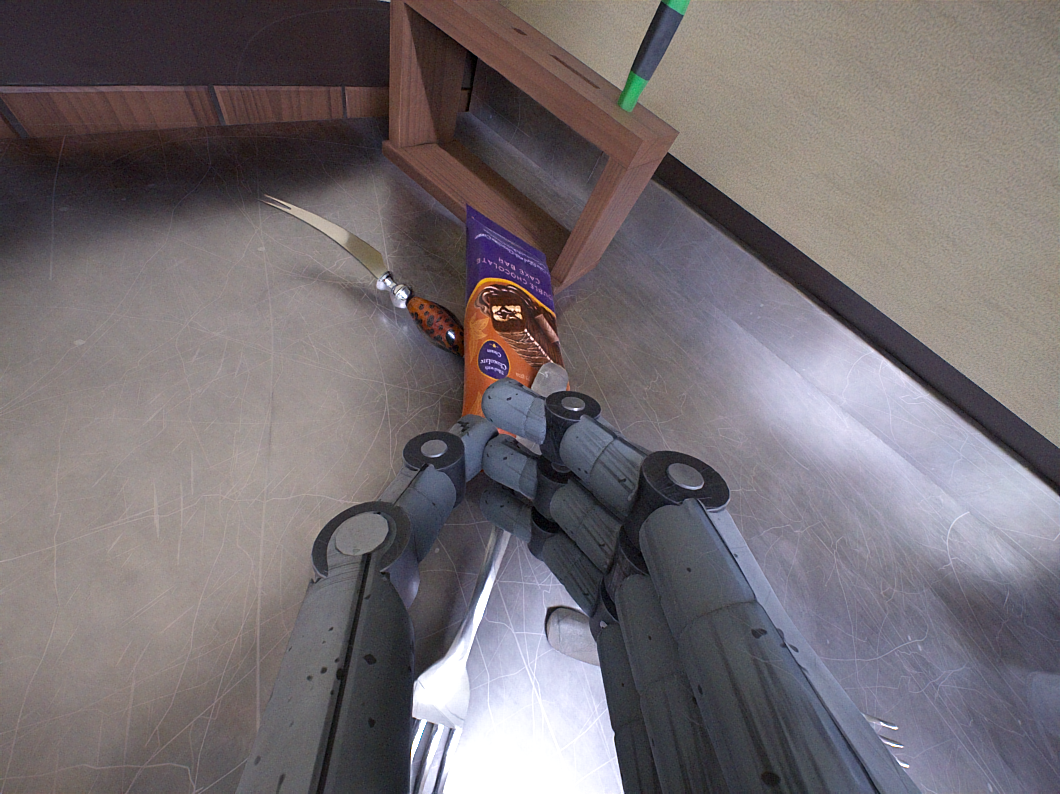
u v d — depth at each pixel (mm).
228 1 218
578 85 198
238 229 205
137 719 100
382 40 301
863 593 227
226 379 159
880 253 287
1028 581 304
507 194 317
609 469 63
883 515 279
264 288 191
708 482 56
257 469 144
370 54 302
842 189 280
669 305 336
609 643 70
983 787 183
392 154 293
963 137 231
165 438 138
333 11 262
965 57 214
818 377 347
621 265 345
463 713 122
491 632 143
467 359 170
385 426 173
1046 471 298
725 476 239
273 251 206
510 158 386
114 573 114
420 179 289
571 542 88
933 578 260
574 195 393
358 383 180
